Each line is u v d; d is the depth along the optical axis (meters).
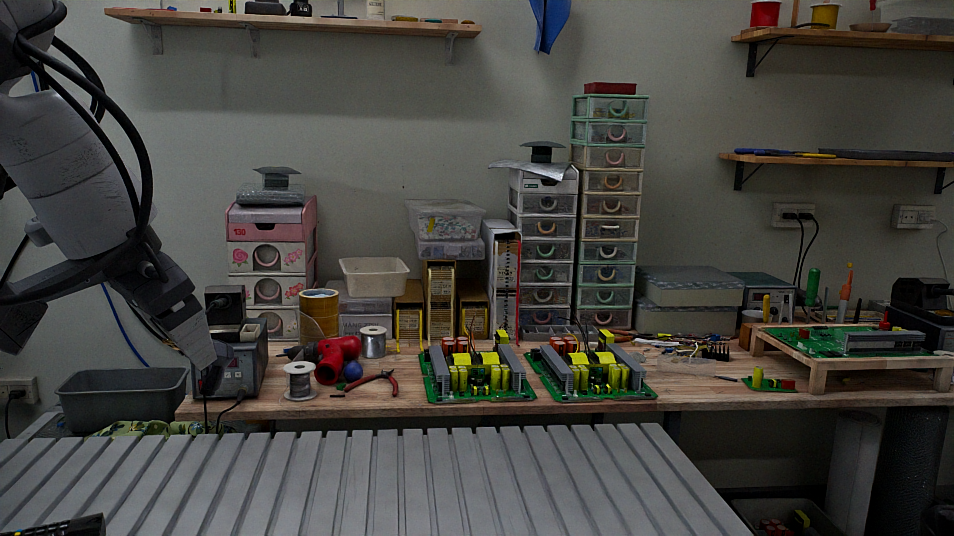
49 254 1.913
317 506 0.936
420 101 1.937
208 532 0.872
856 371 1.651
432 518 0.938
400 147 1.958
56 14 0.472
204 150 1.900
